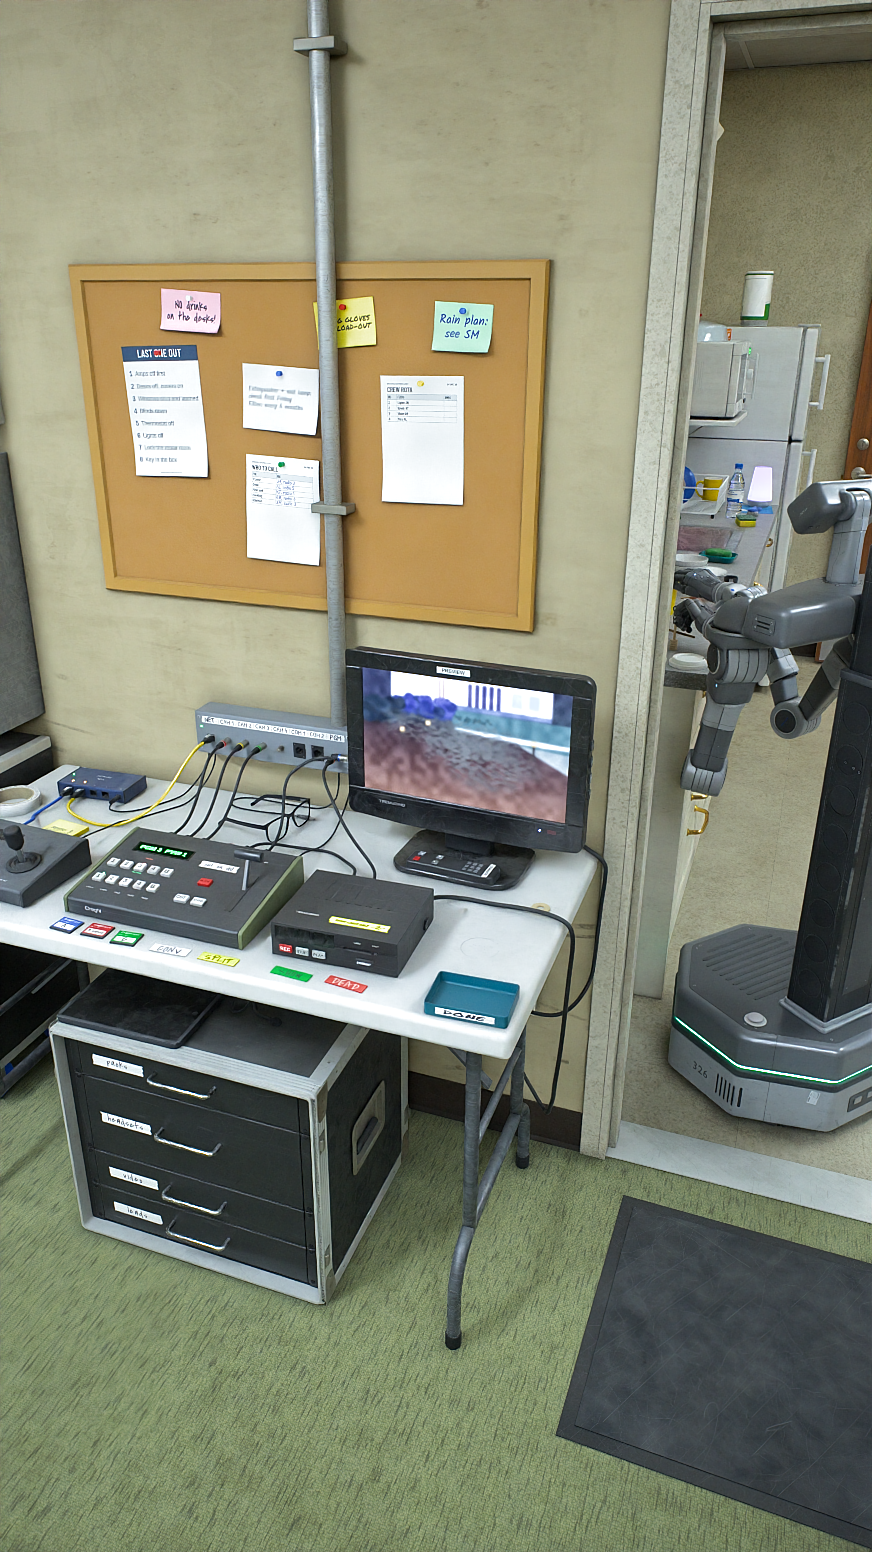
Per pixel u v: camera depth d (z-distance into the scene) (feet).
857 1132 7.764
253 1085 5.841
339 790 7.134
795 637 6.405
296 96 5.577
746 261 16.720
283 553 6.552
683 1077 8.314
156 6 5.648
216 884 5.854
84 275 6.307
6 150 6.239
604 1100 7.299
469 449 5.929
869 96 15.405
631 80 5.038
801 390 14.980
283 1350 6.103
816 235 16.270
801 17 4.796
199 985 5.424
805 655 18.659
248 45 5.564
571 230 5.368
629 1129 7.760
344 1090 6.161
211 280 6.061
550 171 5.301
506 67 5.196
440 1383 5.920
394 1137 7.221
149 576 6.969
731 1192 7.225
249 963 5.420
